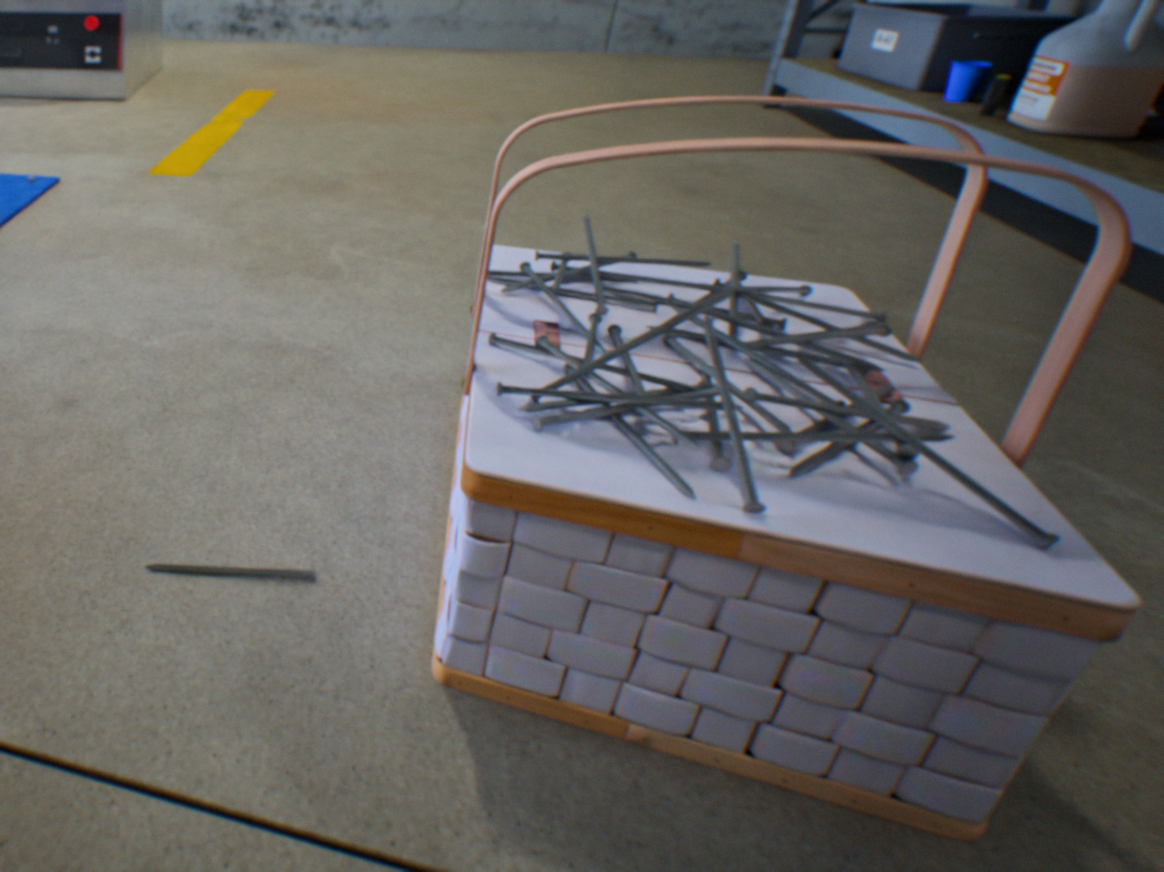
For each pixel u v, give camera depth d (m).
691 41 3.529
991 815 0.493
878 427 0.539
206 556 0.701
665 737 0.527
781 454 0.512
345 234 1.454
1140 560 0.693
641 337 0.539
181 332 1.097
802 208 1.582
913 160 1.910
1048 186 1.362
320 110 2.476
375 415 0.907
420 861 0.470
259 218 1.537
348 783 0.513
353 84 2.902
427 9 3.777
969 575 0.416
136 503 0.767
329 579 0.676
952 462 0.504
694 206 1.597
